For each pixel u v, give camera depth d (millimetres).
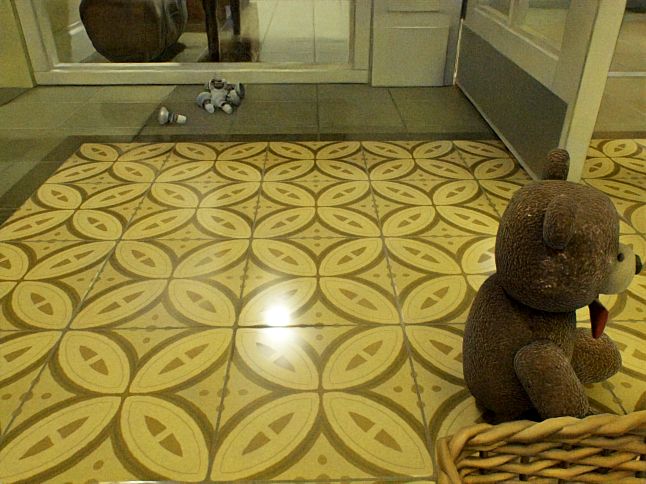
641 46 2035
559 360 420
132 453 485
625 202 915
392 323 641
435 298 683
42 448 489
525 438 312
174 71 1540
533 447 319
